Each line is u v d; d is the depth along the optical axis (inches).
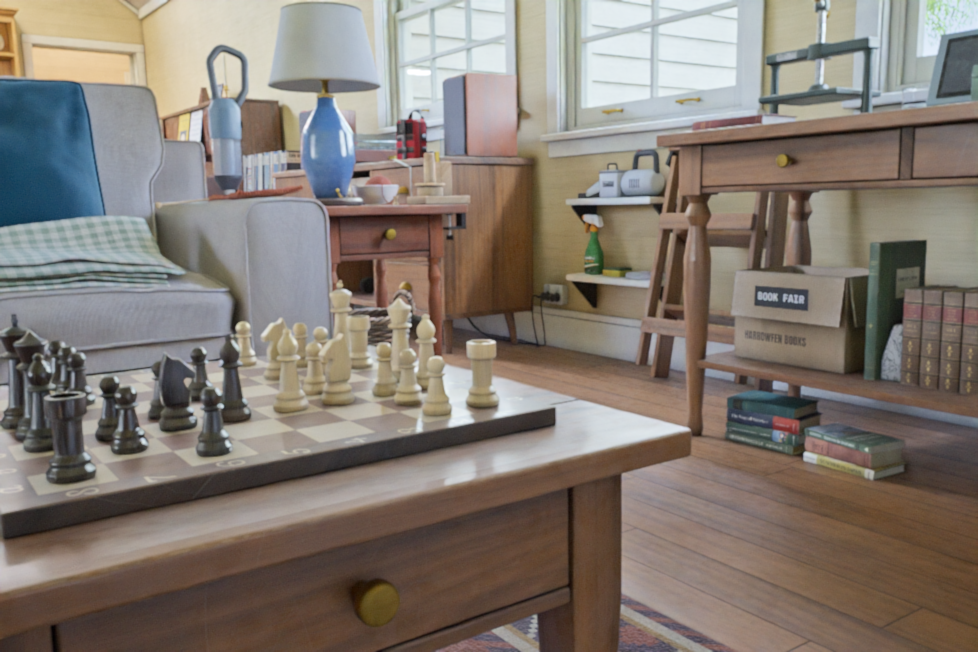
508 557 26.24
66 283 67.10
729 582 54.72
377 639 23.87
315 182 93.76
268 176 204.85
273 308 75.46
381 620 22.48
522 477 24.03
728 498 69.94
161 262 71.75
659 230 112.51
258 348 75.06
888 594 52.82
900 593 52.94
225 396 27.39
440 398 27.50
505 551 26.15
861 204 98.28
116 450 23.86
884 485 72.51
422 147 145.25
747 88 108.42
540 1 139.72
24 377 25.72
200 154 103.32
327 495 22.11
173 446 24.61
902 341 73.83
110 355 68.97
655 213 123.83
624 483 74.04
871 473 73.77
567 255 140.35
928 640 47.38
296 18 89.30
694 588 53.95
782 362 83.70
